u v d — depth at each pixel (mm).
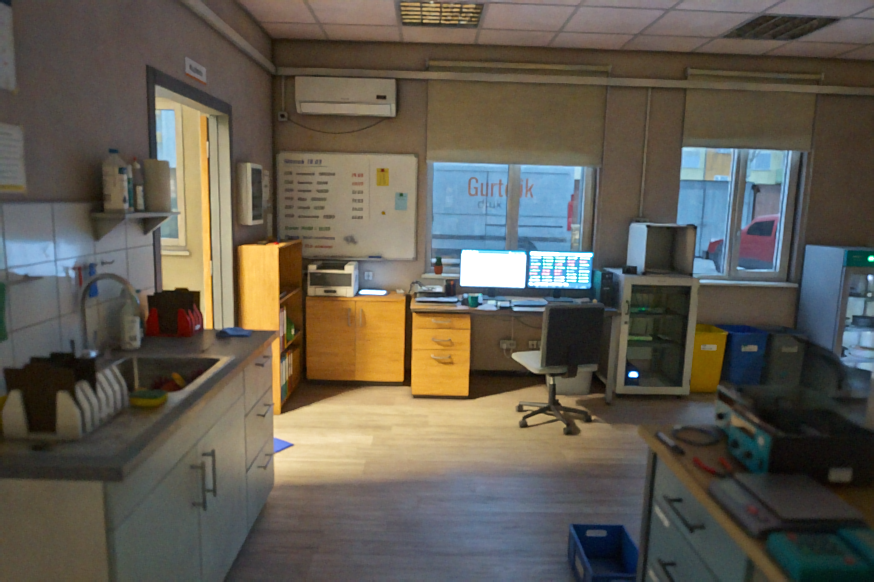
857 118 5026
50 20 2007
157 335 2666
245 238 4280
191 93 3218
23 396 1534
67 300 2135
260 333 2789
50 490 1398
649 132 5015
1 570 1427
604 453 3713
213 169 3878
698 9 3836
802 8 3742
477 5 3939
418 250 5132
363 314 4785
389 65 4898
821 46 4593
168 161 2658
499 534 2776
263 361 2727
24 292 1901
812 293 5006
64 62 2094
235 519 2360
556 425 4163
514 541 2721
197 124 4942
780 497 1237
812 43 4520
